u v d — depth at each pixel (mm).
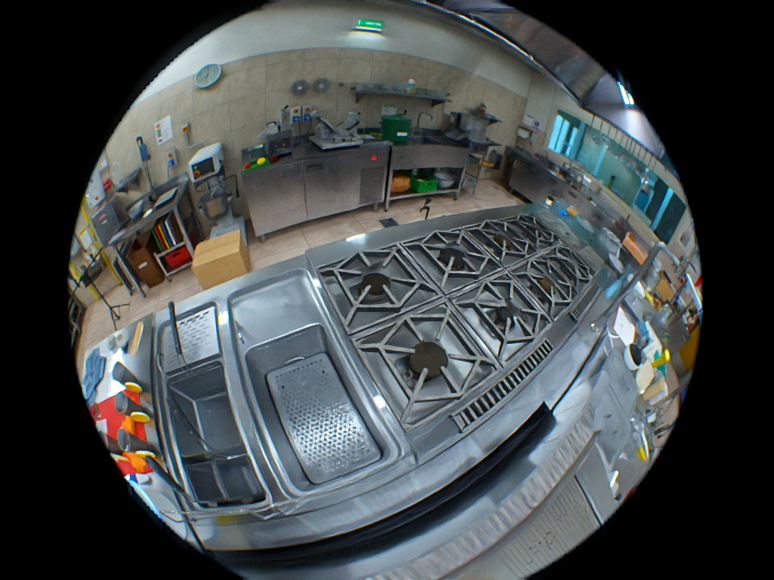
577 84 807
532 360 735
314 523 375
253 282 868
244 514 340
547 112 2697
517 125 3391
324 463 727
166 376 583
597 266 1240
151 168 1303
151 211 1301
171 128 1163
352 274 921
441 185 3065
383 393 665
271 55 1196
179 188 1560
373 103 2260
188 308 748
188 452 472
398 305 838
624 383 574
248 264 2078
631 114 664
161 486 268
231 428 695
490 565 253
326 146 1923
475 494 400
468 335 831
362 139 2256
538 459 357
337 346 781
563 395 652
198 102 1166
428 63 1958
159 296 1747
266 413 653
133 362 516
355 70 1787
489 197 3628
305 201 2216
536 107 2834
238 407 561
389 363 698
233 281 862
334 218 2716
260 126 1854
